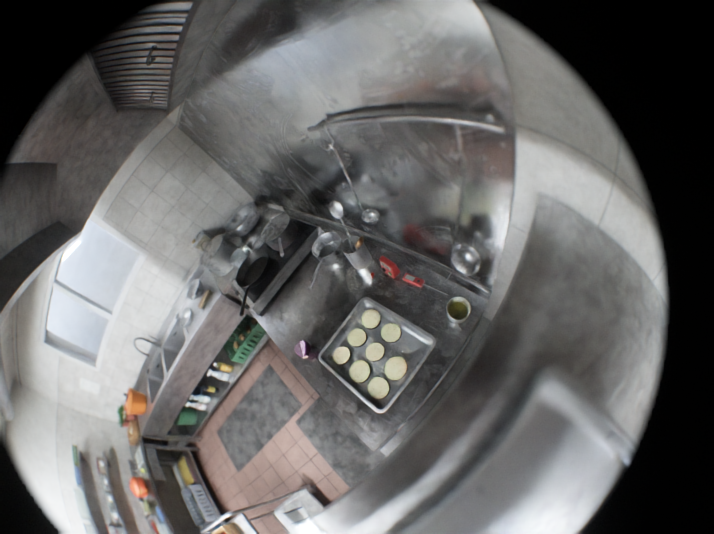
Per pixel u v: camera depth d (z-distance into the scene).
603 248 0.112
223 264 1.549
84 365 1.302
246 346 2.041
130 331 1.631
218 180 1.580
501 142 0.205
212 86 0.463
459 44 0.082
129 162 0.975
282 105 0.468
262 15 0.122
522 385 0.160
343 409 0.763
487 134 0.214
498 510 0.101
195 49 0.213
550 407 0.126
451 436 0.183
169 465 1.916
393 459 0.202
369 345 0.806
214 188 1.598
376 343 0.796
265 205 1.824
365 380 0.757
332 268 1.084
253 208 1.612
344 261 1.064
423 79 0.195
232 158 1.159
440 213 0.514
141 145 0.963
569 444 0.085
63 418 0.957
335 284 1.032
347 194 0.783
